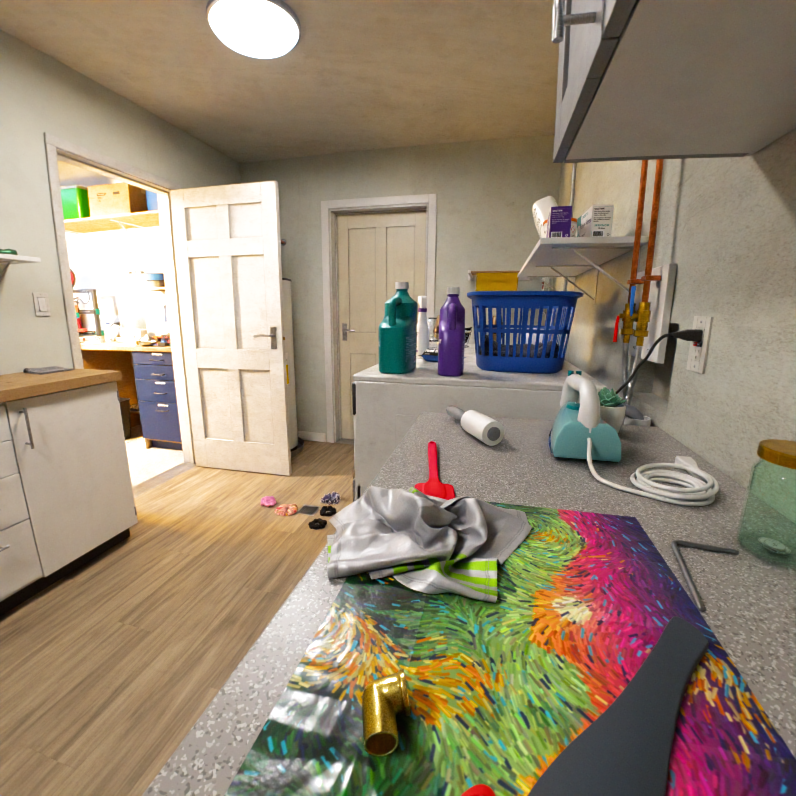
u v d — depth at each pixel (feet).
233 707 0.841
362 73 6.592
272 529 7.007
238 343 8.893
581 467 2.238
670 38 1.187
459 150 9.365
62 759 3.169
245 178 10.784
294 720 0.814
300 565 6.007
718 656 0.961
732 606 1.138
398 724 0.810
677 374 2.879
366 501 1.734
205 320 8.947
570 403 2.646
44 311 6.120
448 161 9.475
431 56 6.113
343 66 6.391
